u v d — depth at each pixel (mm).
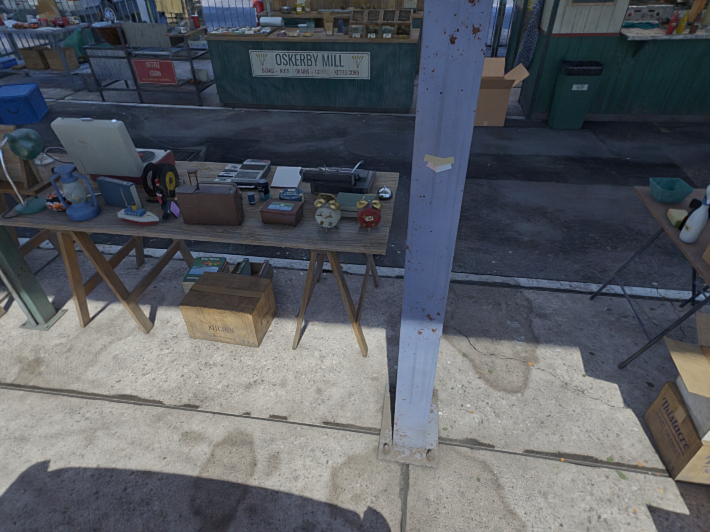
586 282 2844
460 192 1158
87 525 1728
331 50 5248
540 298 2725
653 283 2819
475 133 4996
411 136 4967
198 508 1763
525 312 2625
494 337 2468
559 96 4840
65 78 7214
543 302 2695
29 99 5403
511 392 2172
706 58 4703
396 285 2851
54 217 2117
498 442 1962
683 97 4949
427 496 1780
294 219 1978
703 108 4983
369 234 1951
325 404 2134
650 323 2539
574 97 4804
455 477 1840
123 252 2807
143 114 5734
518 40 6385
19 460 1949
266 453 1939
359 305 2323
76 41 7731
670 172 4079
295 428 2034
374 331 2521
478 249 3160
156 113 5762
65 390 2239
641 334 2471
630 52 4764
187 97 6325
